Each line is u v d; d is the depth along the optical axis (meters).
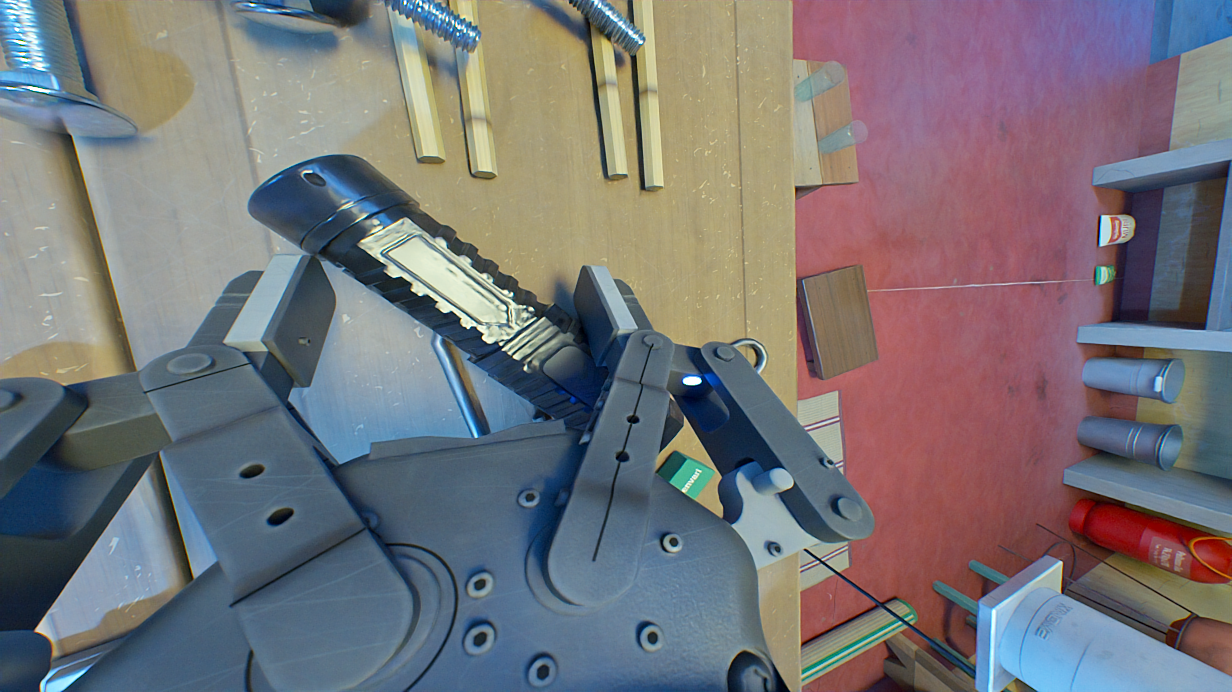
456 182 0.128
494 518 0.056
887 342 1.374
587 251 0.148
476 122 0.121
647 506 0.056
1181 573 1.839
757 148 0.175
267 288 0.079
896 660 1.551
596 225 0.149
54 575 0.053
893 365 1.402
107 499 0.060
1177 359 1.826
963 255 1.505
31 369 0.095
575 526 0.051
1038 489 1.990
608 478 0.060
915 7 1.251
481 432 0.136
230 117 0.104
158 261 0.102
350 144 0.116
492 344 0.106
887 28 1.211
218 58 0.102
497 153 0.132
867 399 1.363
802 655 1.294
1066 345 1.944
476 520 0.056
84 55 0.093
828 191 1.184
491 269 0.106
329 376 0.120
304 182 0.082
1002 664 0.306
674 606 0.053
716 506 0.187
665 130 0.156
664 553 0.059
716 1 0.159
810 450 0.081
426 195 0.125
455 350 0.133
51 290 0.095
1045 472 2.002
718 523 0.065
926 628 1.689
